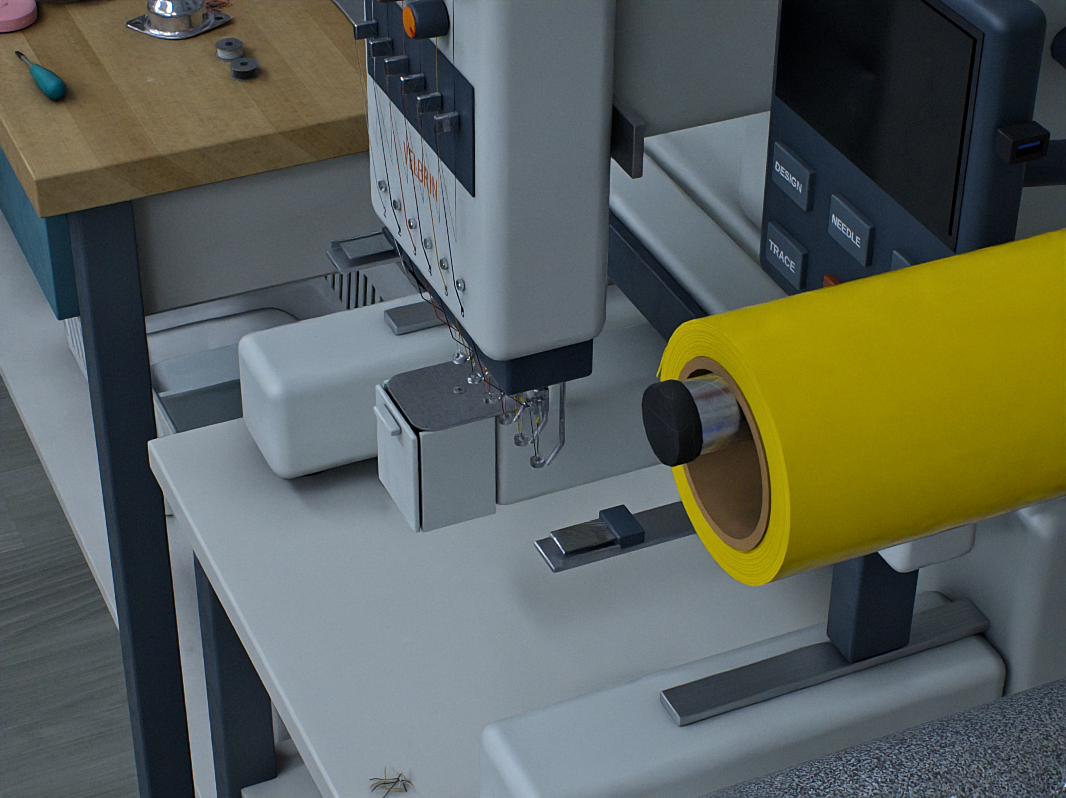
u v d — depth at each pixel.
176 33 1.746
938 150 0.997
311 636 1.463
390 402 1.354
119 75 1.698
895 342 0.659
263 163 1.641
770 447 0.645
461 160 1.133
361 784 1.356
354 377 1.543
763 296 1.342
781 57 1.108
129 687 1.903
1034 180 1.109
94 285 1.655
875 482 0.652
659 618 1.480
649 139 1.611
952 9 0.964
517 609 1.486
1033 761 0.803
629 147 1.130
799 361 0.649
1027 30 0.942
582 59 1.094
